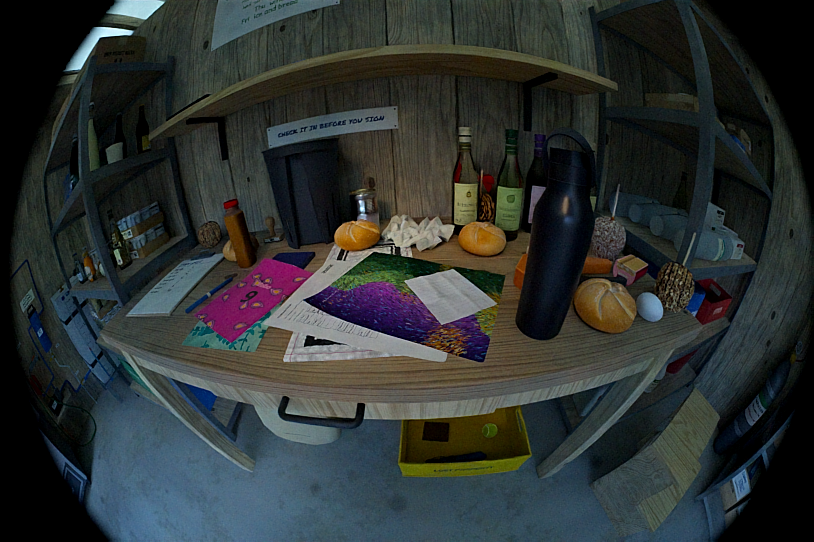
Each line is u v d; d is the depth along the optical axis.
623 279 0.358
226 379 0.261
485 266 0.473
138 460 0.471
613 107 0.484
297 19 0.424
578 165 0.190
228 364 0.265
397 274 0.448
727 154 0.258
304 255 0.524
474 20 0.453
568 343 0.282
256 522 0.504
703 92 0.146
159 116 0.496
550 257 0.237
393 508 0.658
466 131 0.499
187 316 0.351
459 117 0.624
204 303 0.390
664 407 0.764
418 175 0.715
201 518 0.406
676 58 0.276
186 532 0.293
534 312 0.278
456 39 0.494
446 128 0.642
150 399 0.786
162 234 0.661
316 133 0.636
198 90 0.491
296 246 0.585
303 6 0.397
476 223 0.530
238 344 0.298
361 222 0.544
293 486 0.699
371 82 0.567
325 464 0.813
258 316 0.353
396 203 0.762
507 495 0.664
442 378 0.258
